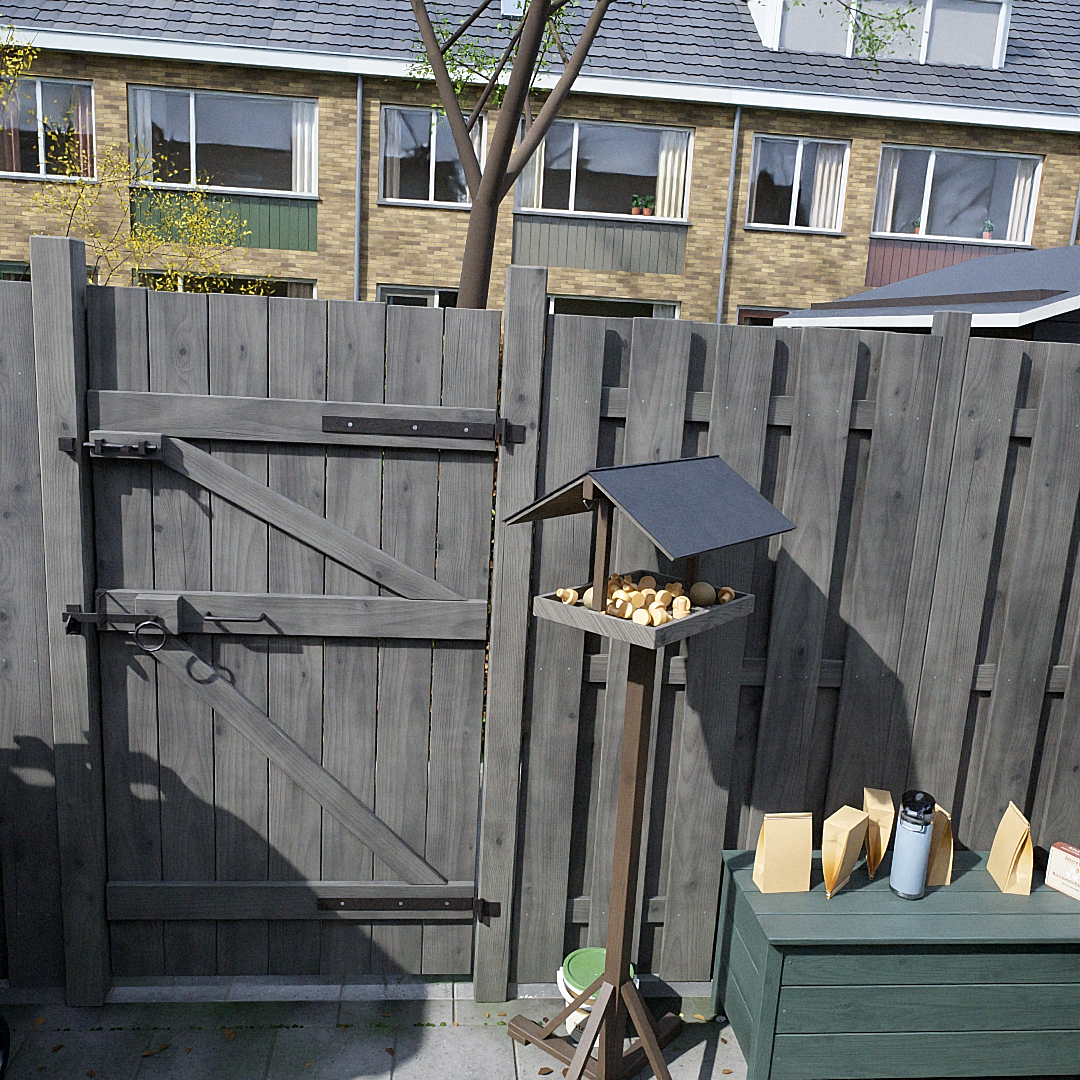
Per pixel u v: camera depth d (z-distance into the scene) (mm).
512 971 2676
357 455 2379
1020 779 2690
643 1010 2297
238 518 2385
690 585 2276
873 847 2501
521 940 2658
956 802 2726
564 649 2495
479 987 2654
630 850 2219
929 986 2344
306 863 2591
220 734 2496
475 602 2458
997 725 2649
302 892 2581
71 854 2472
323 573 2433
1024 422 2493
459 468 2407
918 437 2460
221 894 2562
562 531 2429
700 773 2601
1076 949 2359
